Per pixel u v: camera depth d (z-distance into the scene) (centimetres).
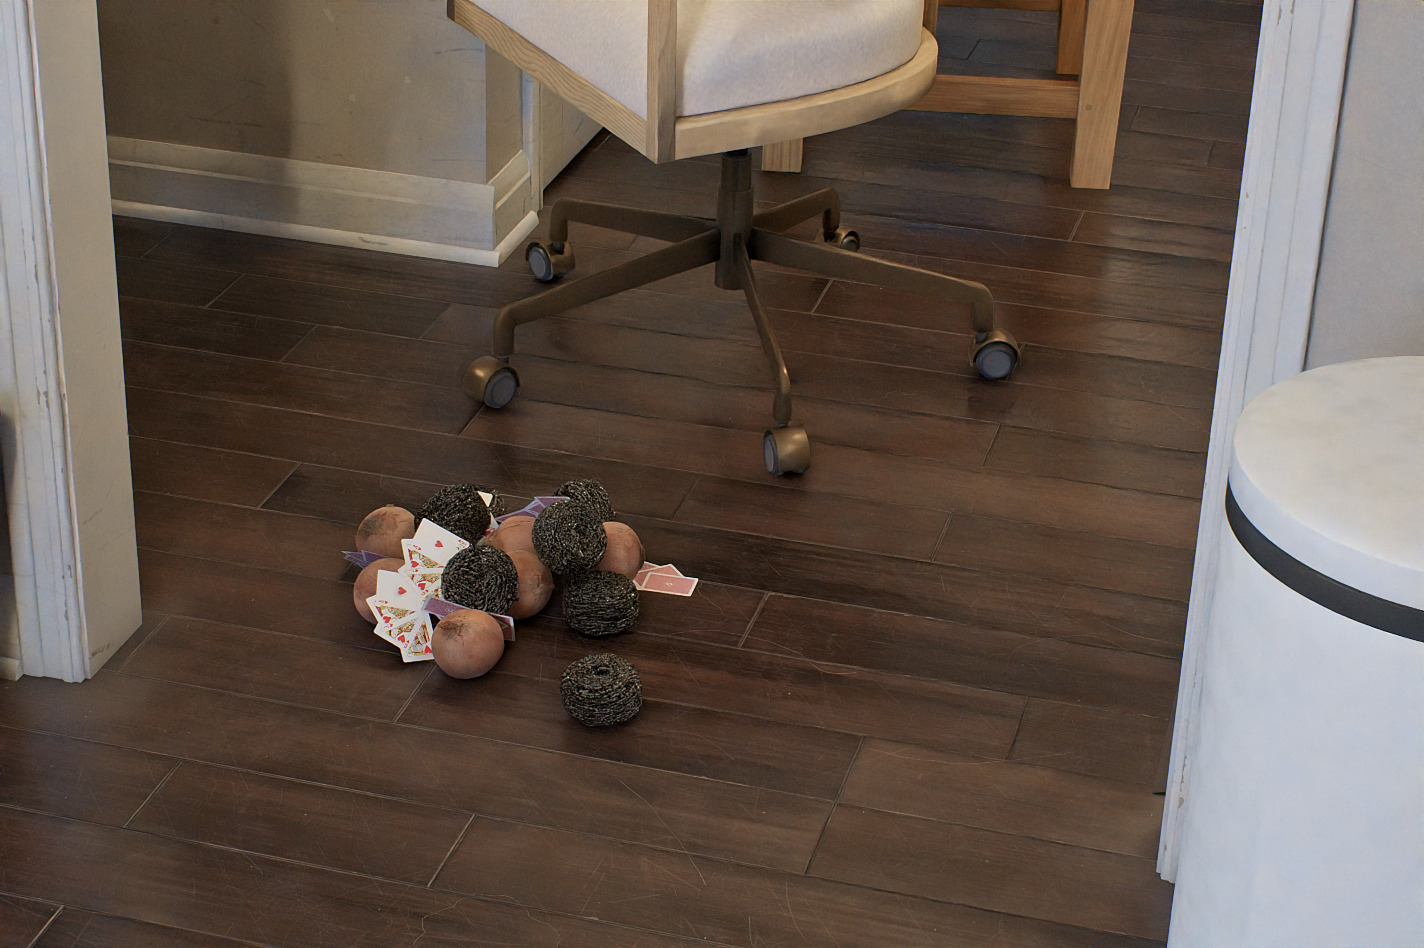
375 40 376.2
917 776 271.0
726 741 275.7
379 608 288.2
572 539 292.6
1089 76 409.5
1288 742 179.6
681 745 274.8
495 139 382.1
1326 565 172.8
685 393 348.3
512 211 389.7
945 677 288.0
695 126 307.4
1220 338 368.5
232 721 276.4
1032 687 286.7
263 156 388.6
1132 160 429.0
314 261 383.3
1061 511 322.4
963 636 295.7
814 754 274.0
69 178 262.0
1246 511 179.8
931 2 341.1
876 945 246.2
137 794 264.3
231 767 268.9
